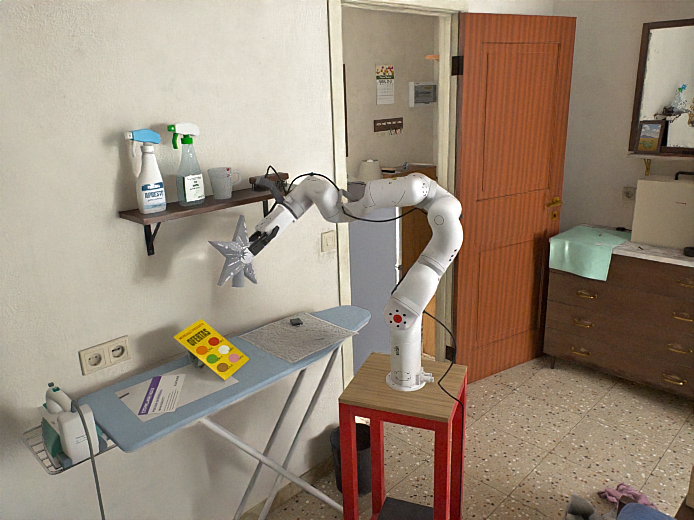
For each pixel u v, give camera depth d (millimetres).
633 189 3199
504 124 2905
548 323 3282
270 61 1928
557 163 3180
